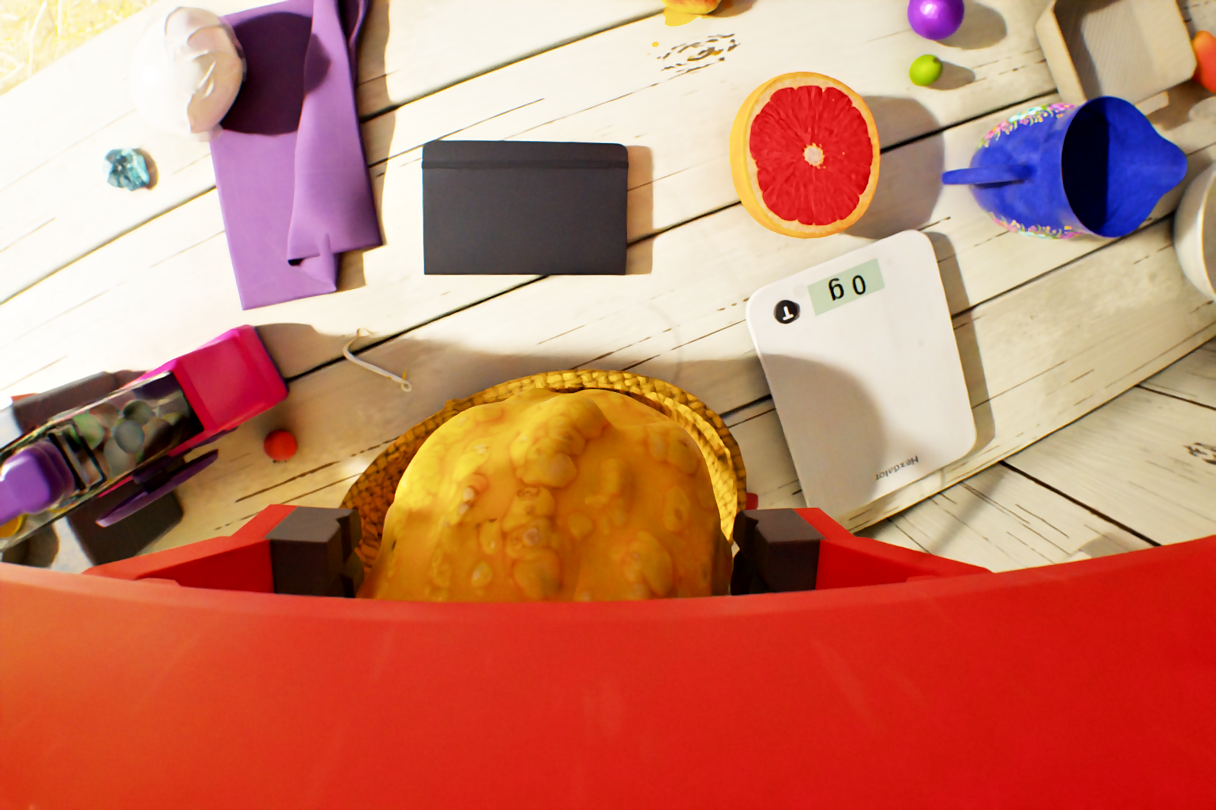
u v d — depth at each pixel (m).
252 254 0.403
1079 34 0.457
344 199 0.396
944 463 0.487
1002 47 0.455
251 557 0.076
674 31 0.420
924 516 0.533
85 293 0.390
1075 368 0.515
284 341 0.418
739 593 0.102
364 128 0.403
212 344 0.358
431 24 0.396
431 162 0.401
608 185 0.420
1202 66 0.448
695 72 0.427
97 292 0.391
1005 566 0.433
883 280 0.453
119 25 0.362
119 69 0.367
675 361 0.461
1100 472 0.482
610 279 0.444
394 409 0.438
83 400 0.357
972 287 0.486
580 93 0.419
